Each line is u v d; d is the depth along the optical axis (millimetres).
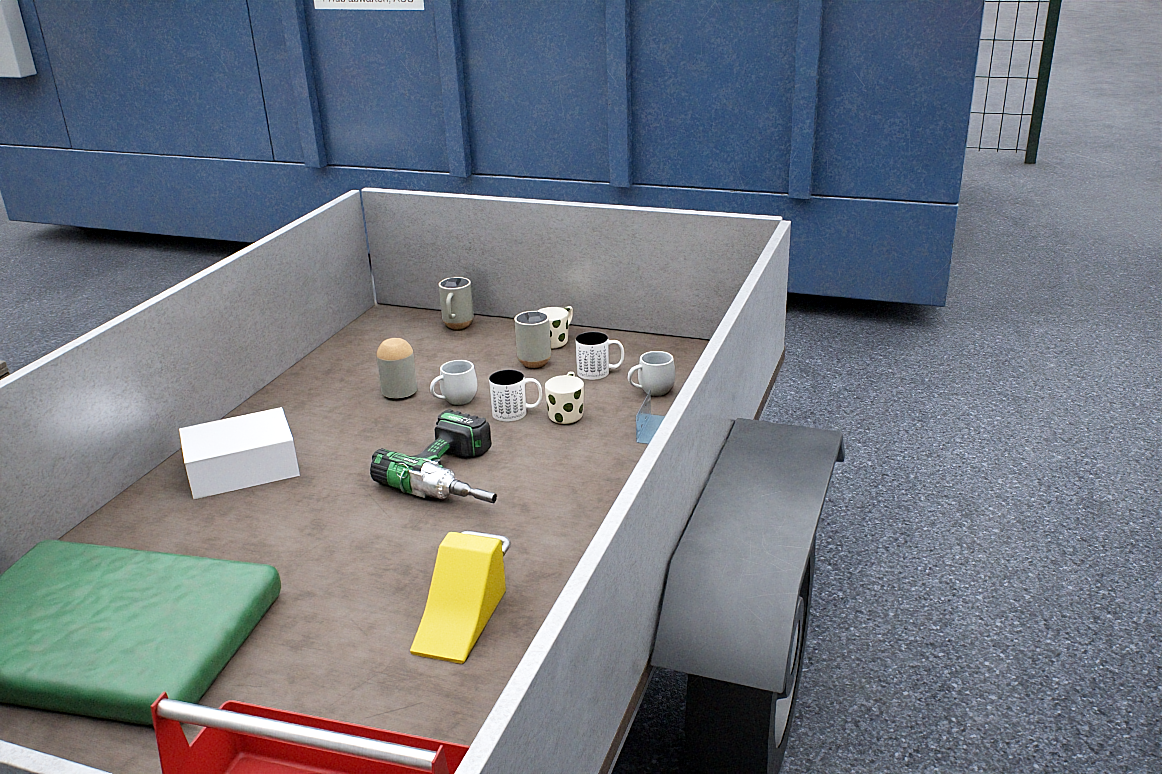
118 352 2177
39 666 1649
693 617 1705
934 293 3938
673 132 4009
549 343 2680
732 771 1930
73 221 5269
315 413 2525
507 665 1712
